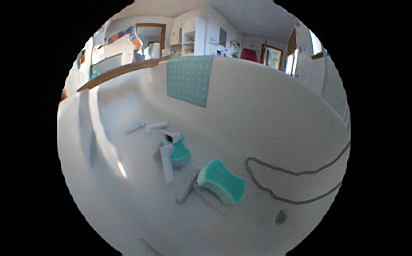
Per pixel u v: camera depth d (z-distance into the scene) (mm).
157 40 2454
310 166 181
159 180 269
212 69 335
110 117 437
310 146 186
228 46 2043
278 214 153
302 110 186
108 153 245
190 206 215
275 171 300
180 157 305
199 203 225
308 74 427
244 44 2310
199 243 114
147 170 289
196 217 188
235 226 159
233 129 404
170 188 253
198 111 480
